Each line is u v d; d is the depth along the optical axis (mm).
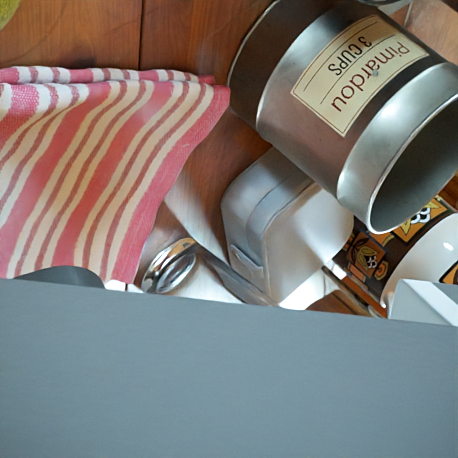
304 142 793
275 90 795
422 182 862
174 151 800
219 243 998
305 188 926
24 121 644
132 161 780
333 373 51
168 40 739
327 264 1231
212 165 894
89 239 803
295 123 791
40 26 640
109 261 823
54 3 636
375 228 819
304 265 1024
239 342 52
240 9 777
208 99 772
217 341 52
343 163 772
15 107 628
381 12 815
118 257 827
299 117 787
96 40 685
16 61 645
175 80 753
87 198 770
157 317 54
